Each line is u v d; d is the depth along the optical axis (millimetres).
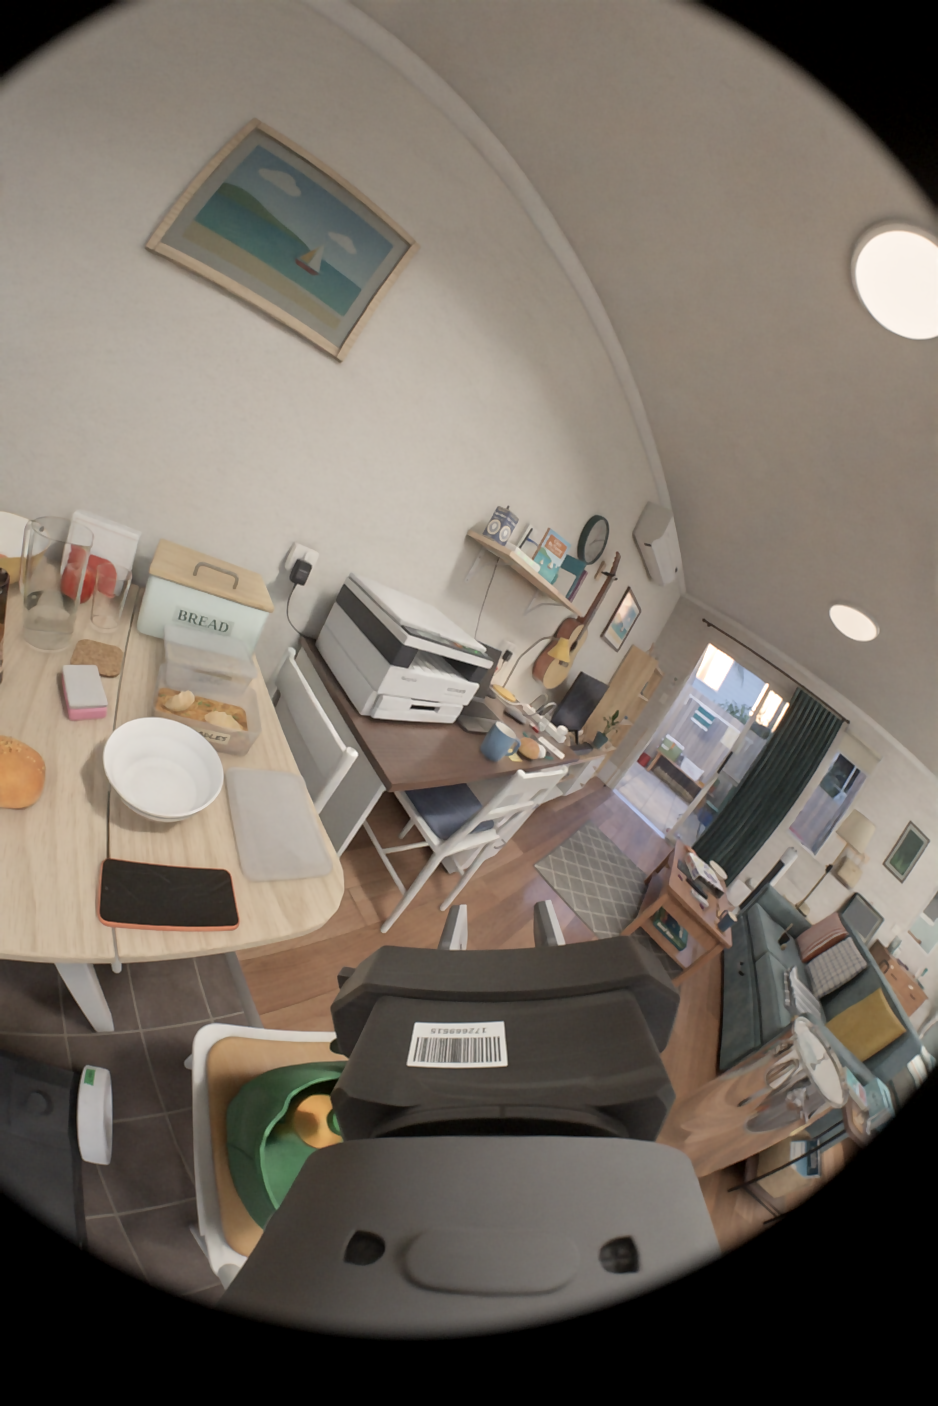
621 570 2170
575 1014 61
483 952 96
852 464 610
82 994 246
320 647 1025
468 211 640
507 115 372
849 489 698
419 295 746
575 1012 62
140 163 241
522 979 79
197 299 509
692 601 3404
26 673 337
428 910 1222
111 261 354
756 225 288
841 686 1829
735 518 1609
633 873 2144
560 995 70
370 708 849
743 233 338
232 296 544
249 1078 255
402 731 889
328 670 967
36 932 142
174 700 467
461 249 709
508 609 1632
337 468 906
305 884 375
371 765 728
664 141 244
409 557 1185
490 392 1022
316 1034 375
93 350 441
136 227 338
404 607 938
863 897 1123
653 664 2870
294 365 707
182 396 609
